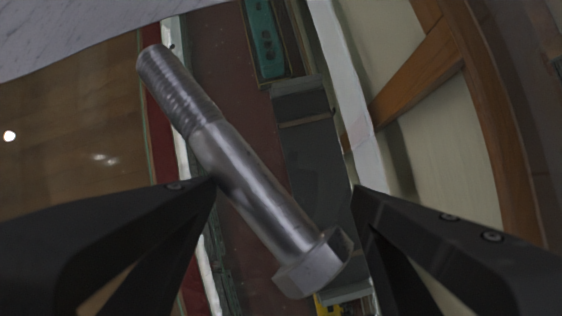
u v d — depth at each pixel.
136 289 0.067
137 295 0.065
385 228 0.079
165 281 0.070
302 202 0.311
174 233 0.083
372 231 0.089
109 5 0.129
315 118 0.322
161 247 0.078
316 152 0.319
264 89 0.565
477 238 0.051
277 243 0.092
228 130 0.101
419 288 0.072
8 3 0.132
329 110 0.326
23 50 0.127
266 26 0.507
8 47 0.127
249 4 0.515
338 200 0.311
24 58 0.126
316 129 0.323
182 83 0.104
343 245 0.092
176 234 0.083
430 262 0.056
